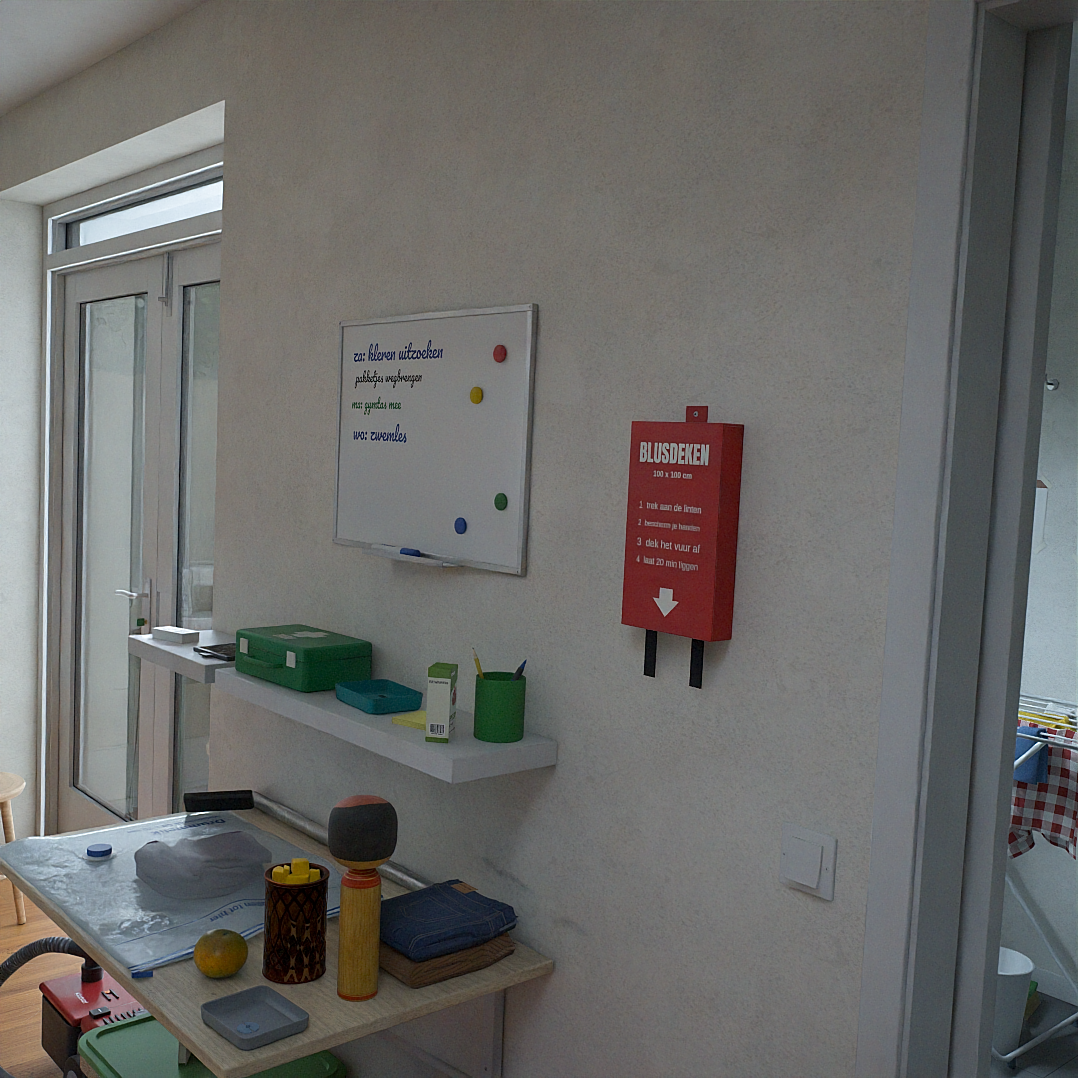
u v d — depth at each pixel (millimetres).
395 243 2266
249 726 2748
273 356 2631
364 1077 2403
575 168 1885
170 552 3639
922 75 1425
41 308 4283
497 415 2029
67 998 2866
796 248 1567
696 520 1648
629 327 1801
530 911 2002
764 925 1628
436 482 2166
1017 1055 3145
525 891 2011
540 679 1971
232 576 2799
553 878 1956
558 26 1909
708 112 1676
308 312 2514
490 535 2050
